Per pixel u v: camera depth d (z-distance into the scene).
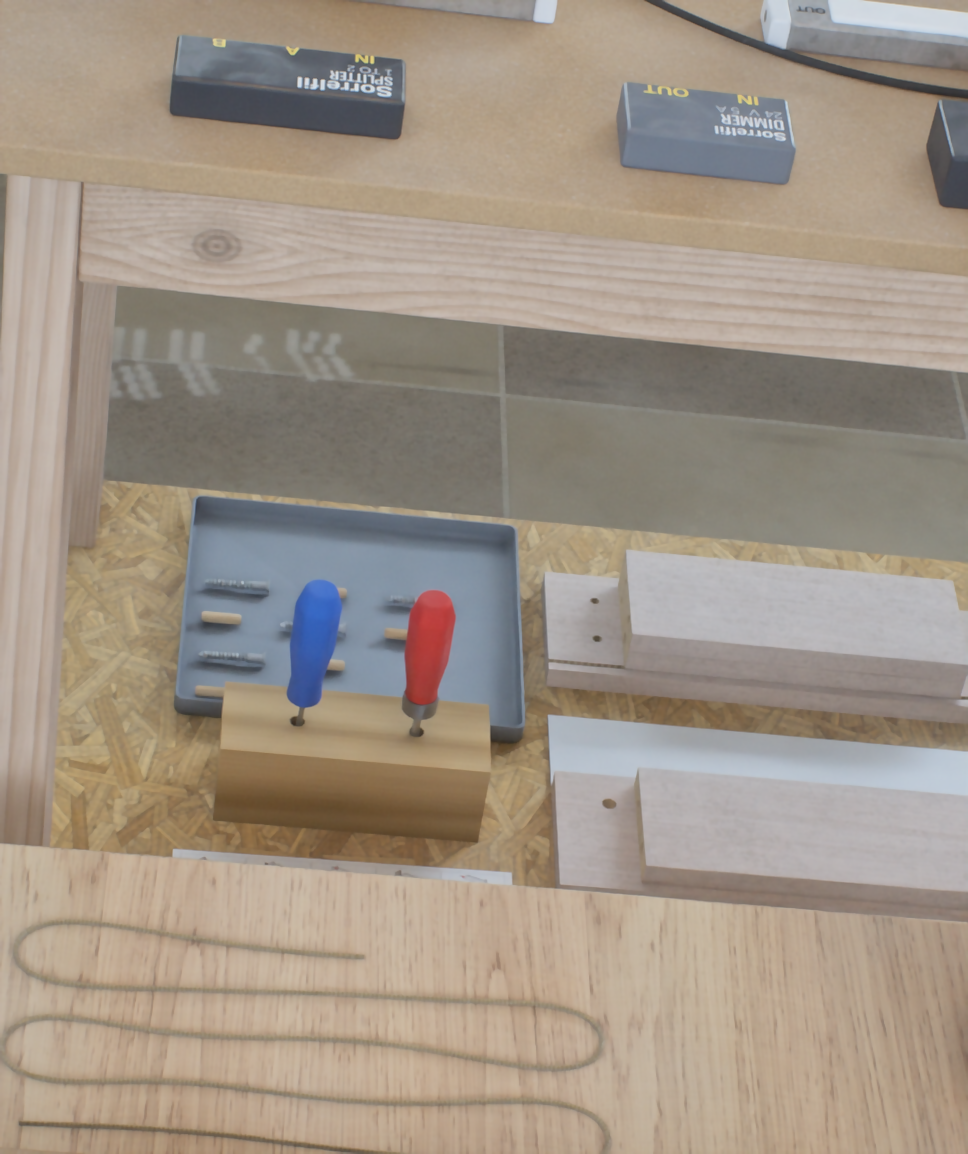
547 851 2.163
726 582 2.340
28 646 1.759
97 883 1.720
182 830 2.128
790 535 2.763
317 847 2.134
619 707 2.293
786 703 2.317
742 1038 1.699
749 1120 1.654
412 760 2.114
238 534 2.382
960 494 2.848
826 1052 1.700
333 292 1.617
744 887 2.127
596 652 2.310
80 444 2.281
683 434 2.859
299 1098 1.621
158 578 2.332
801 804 2.181
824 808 2.182
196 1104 1.608
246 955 1.694
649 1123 1.642
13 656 1.764
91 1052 1.625
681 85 1.646
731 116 1.581
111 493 2.403
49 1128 1.582
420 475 2.753
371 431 2.794
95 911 1.703
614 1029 1.691
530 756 2.237
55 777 2.150
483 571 2.390
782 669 2.304
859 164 1.609
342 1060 1.645
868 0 1.751
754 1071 1.682
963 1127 1.672
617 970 1.726
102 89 1.559
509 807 2.193
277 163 1.529
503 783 2.211
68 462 1.720
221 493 2.422
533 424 2.837
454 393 2.857
